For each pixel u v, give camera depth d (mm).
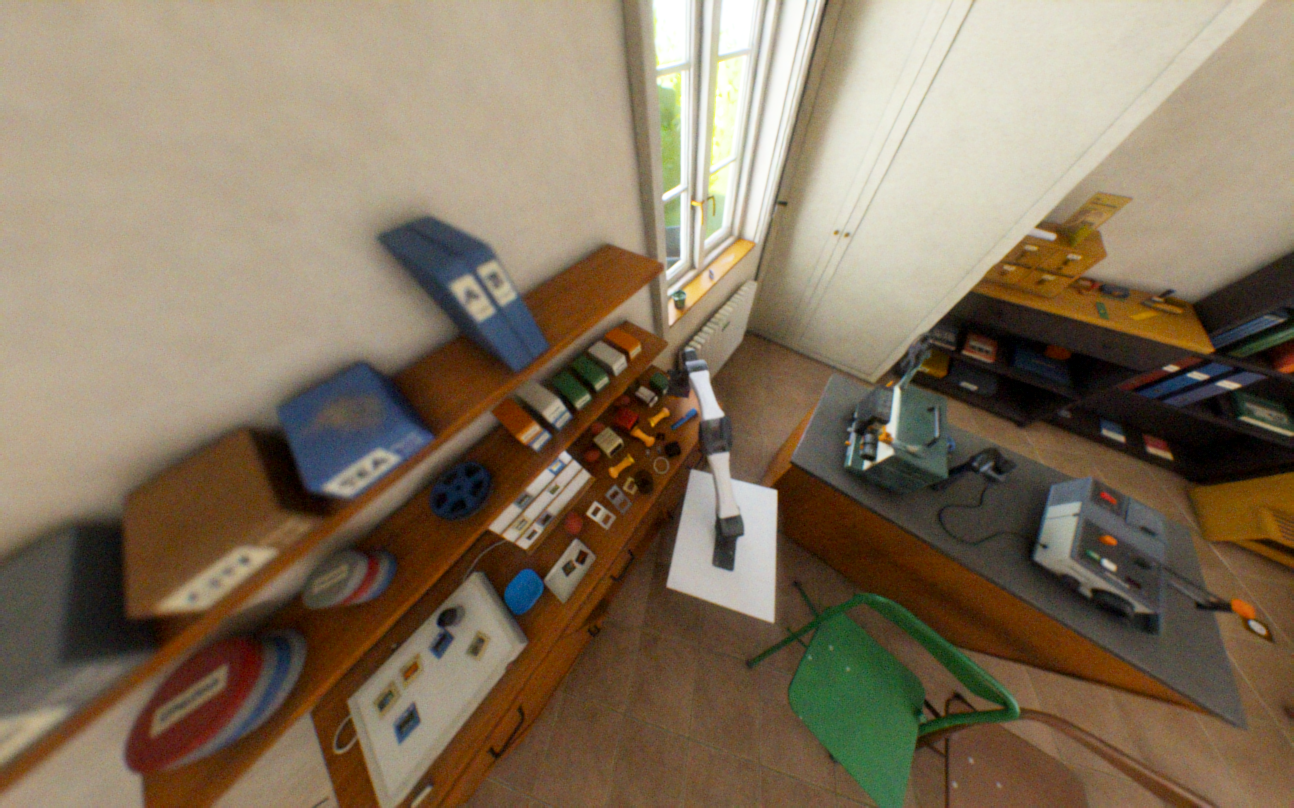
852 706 925
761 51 1156
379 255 446
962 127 1151
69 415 309
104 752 461
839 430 1030
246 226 341
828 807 1068
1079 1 865
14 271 258
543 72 506
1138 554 675
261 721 466
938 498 875
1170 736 1128
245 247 347
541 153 565
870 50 1160
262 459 375
